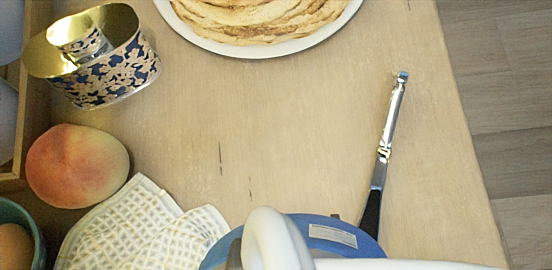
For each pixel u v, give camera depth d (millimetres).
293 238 83
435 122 503
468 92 1481
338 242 169
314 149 500
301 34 523
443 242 461
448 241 461
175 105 526
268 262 77
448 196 476
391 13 551
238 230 185
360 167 491
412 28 543
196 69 540
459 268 117
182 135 513
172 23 537
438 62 527
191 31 533
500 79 1490
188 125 517
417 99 513
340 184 486
